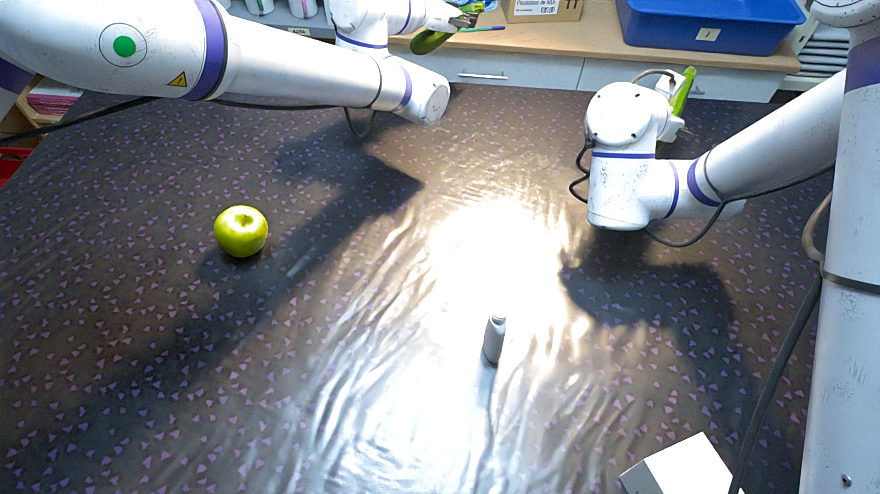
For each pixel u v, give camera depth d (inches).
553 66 53.32
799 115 20.96
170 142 43.59
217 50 19.63
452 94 48.97
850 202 11.30
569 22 54.25
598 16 55.22
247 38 21.54
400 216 39.15
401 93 33.34
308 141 44.18
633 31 50.13
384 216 39.10
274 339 32.41
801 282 36.37
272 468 27.65
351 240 37.55
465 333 33.07
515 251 37.36
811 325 34.19
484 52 52.67
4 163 81.43
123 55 16.67
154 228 37.72
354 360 31.68
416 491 27.14
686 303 34.99
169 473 27.34
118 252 36.27
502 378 31.23
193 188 40.34
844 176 11.55
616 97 29.37
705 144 45.47
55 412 29.17
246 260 36.16
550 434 29.21
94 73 16.64
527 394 30.64
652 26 49.34
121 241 36.89
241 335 32.52
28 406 29.34
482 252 37.22
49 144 43.00
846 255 11.38
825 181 42.94
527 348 32.53
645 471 24.79
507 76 54.79
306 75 25.05
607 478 27.83
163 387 30.26
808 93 20.95
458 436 28.99
